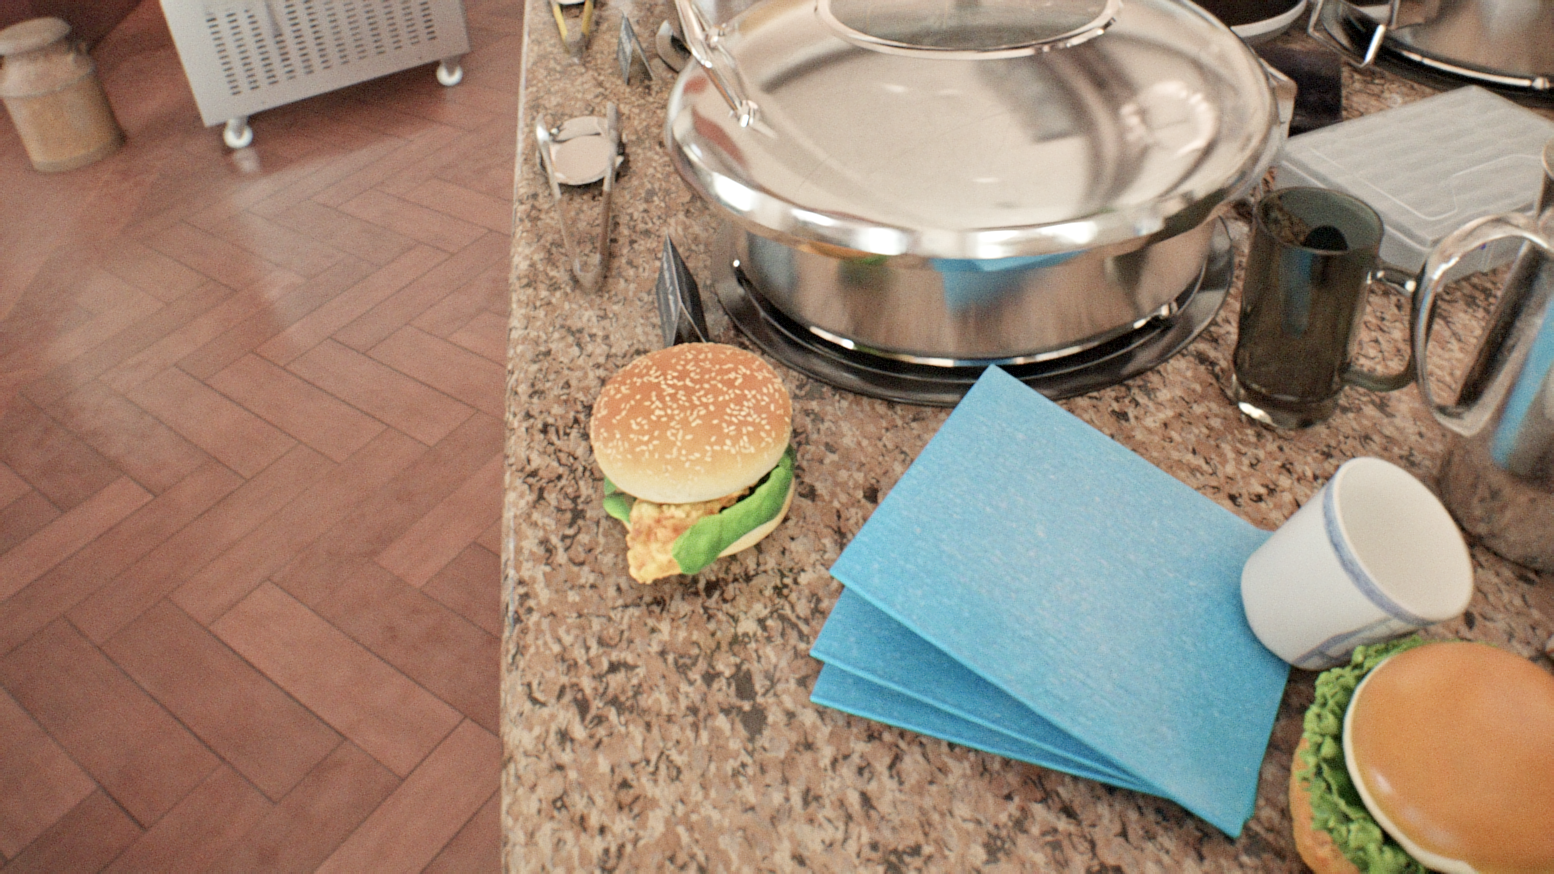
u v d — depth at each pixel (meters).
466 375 2.169
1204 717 0.446
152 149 3.205
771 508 0.567
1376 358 0.678
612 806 0.445
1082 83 0.629
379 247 2.621
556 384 0.702
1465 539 0.543
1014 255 0.585
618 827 0.436
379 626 1.620
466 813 1.345
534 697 0.495
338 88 3.527
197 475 1.927
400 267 2.537
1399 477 0.476
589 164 0.962
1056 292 0.641
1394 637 0.437
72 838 1.310
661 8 1.311
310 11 3.108
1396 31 1.051
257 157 3.106
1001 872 0.412
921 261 0.591
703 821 0.438
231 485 1.902
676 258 0.754
